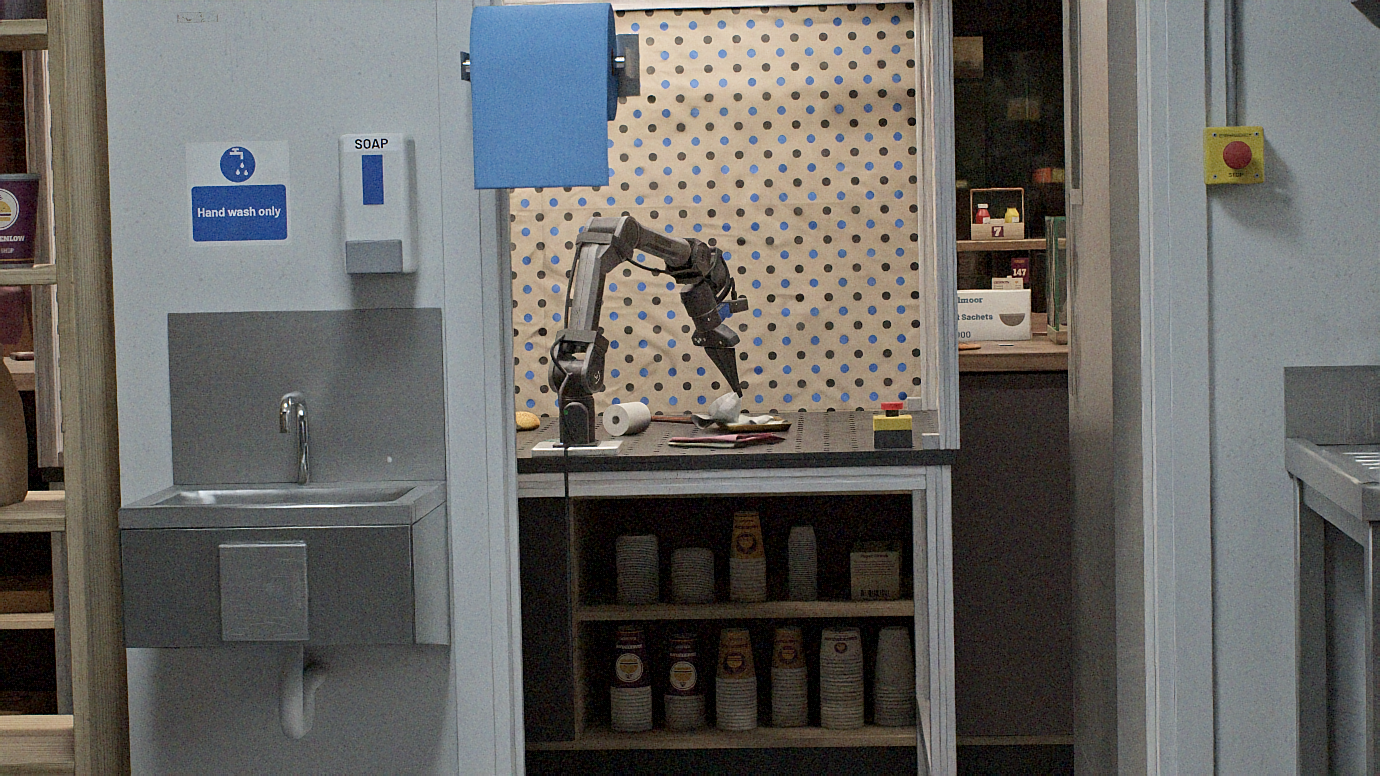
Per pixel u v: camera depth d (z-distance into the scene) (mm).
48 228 5364
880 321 6297
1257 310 4311
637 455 5347
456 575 4395
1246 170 4242
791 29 6265
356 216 4293
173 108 4388
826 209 6287
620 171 6300
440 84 4350
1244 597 4339
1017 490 6390
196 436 4411
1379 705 3651
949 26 5272
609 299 6319
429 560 4216
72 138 4281
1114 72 4428
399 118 4369
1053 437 6378
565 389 5415
